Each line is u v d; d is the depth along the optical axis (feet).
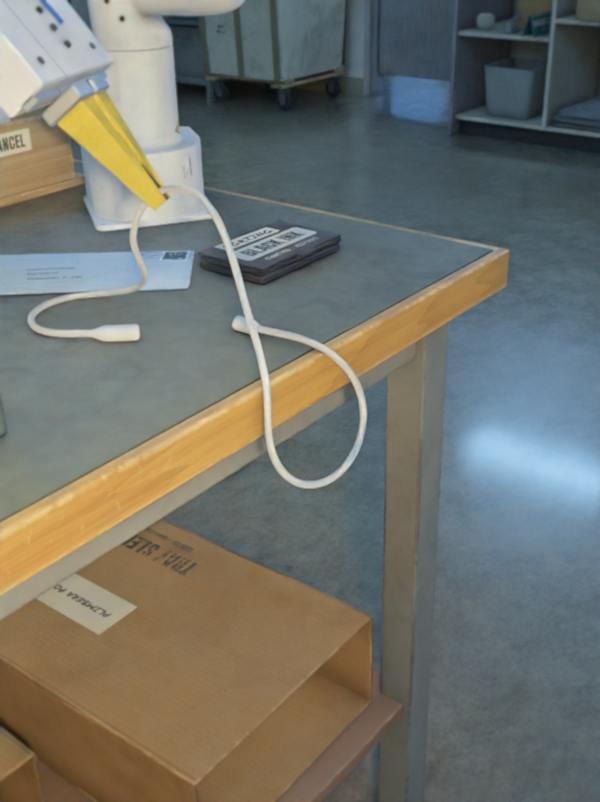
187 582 3.947
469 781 4.576
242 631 3.681
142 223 3.457
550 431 7.444
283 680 3.451
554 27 14.346
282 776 3.617
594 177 13.674
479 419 7.633
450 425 7.559
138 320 2.718
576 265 10.602
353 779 4.600
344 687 4.009
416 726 4.018
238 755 3.708
